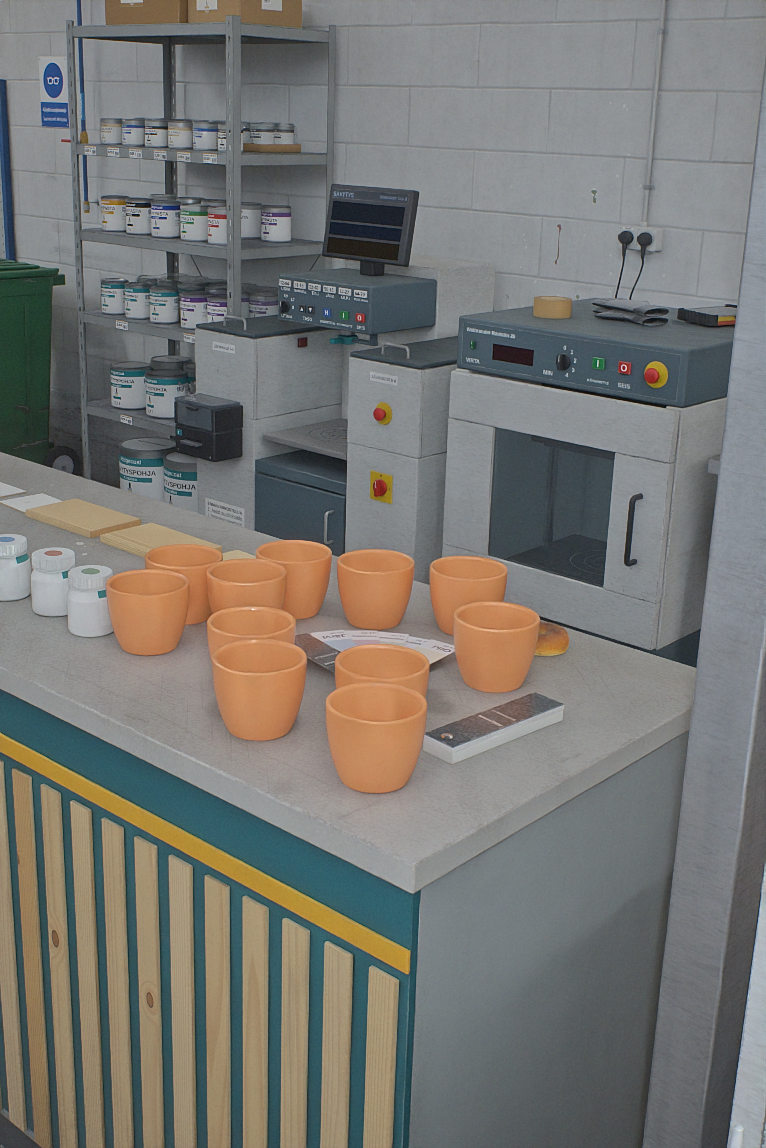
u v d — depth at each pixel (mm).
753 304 1056
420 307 4391
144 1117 1977
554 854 1722
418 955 1540
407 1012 1554
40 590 2119
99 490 2840
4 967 2161
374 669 1800
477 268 4555
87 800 1904
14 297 5967
